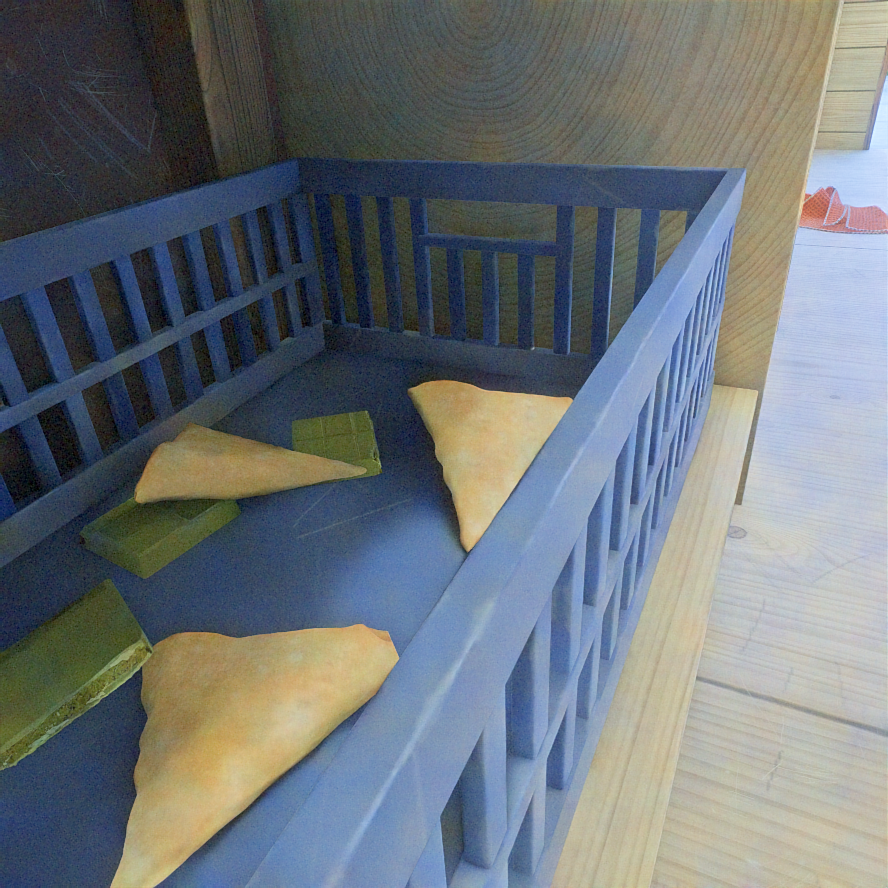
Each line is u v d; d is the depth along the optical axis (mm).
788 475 753
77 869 292
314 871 101
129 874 253
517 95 614
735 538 669
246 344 643
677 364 366
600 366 240
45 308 462
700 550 461
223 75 653
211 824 273
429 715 123
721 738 488
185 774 286
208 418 613
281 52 688
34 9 548
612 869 293
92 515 510
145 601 429
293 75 694
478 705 147
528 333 644
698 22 533
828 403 882
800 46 514
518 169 574
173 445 465
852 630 565
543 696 214
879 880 404
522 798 209
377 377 684
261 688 323
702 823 438
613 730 349
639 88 572
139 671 382
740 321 626
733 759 474
